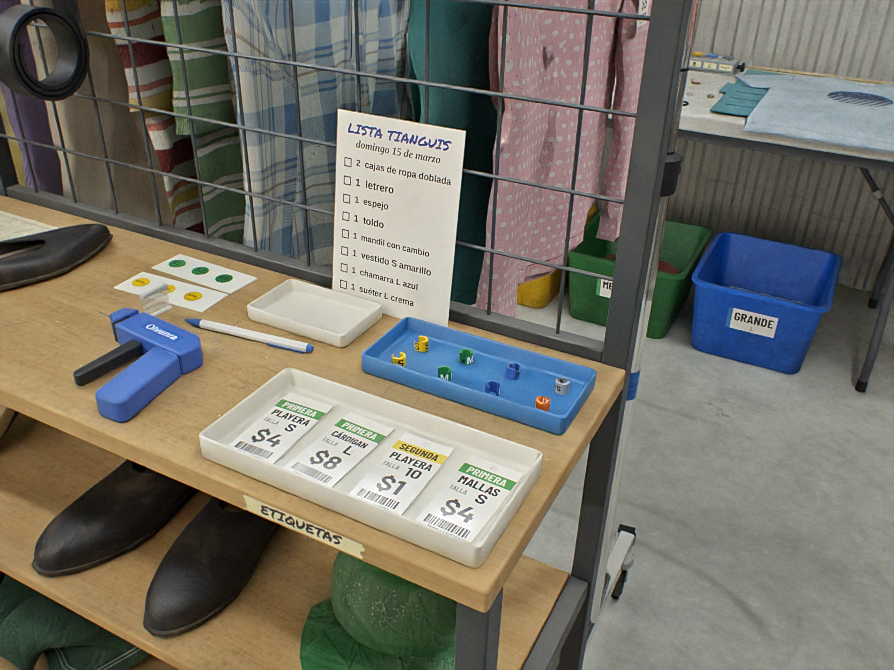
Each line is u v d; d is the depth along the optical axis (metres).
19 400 0.701
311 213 1.170
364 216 0.812
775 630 1.603
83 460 1.053
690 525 1.854
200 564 0.842
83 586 0.872
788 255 2.653
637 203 0.679
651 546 1.794
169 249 0.965
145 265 0.925
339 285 0.855
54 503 0.983
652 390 2.330
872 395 2.335
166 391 0.709
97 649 1.080
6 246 0.915
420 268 0.801
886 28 2.536
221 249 0.948
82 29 0.896
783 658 1.546
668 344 2.558
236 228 1.151
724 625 1.611
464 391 0.692
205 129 1.027
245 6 0.905
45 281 0.885
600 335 2.597
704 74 2.591
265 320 0.809
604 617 1.621
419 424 0.660
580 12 0.640
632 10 1.128
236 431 0.657
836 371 2.443
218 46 1.006
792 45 2.680
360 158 0.793
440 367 0.726
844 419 2.229
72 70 0.901
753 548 1.796
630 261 0.706
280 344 0.774
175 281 0.890
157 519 0.938
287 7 1.003
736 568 1.743
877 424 2.213
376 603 0.793
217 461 0.622
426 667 0.790
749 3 2.673
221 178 1.105
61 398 0.696
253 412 0.676
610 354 0.757
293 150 1.047
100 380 0.721
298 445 0.643
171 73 1.059
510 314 0.945
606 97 1.188
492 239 0.776
